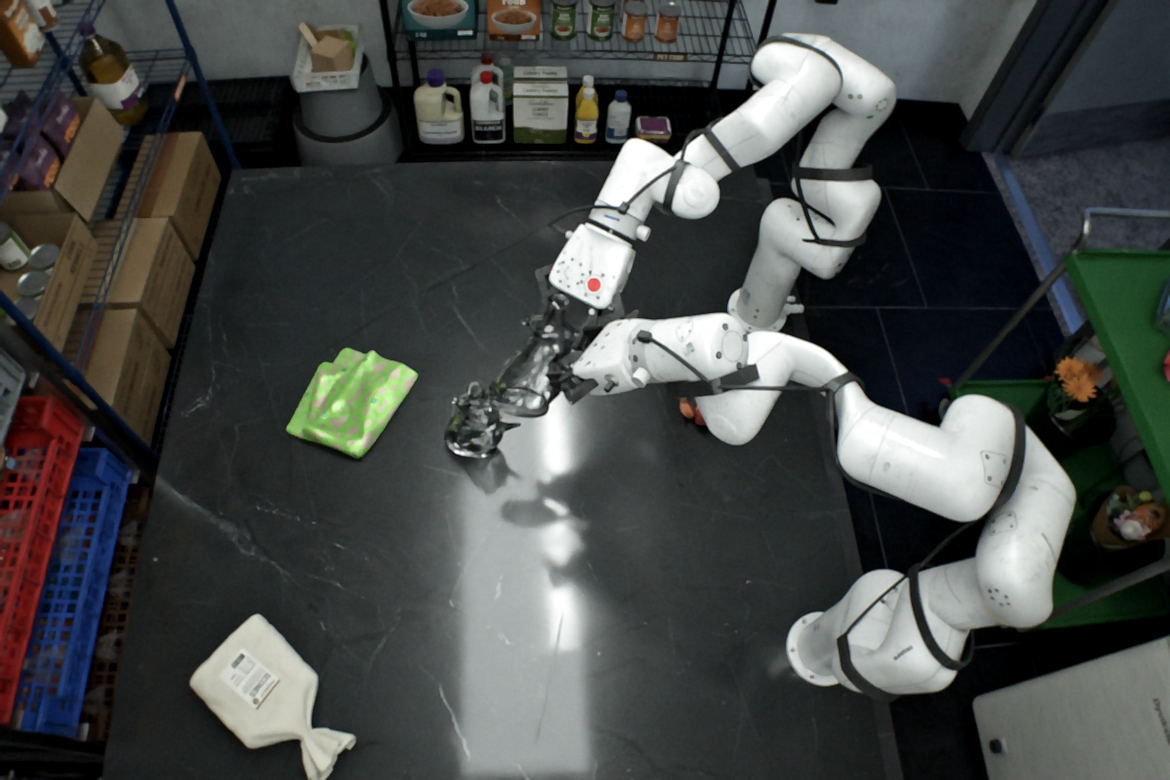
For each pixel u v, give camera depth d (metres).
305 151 2.715
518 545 1.340
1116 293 1.693
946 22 2.788
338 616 1.257
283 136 2.778
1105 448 2.216
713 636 1.277
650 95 3.074
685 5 2.717
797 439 1.476
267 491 1.360
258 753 1.136
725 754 1.181
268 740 1.113
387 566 1.306
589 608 1.291
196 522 1.321
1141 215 1.706
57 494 1.398
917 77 3.025
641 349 0.899
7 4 1.412
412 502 1.368
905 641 0.888
